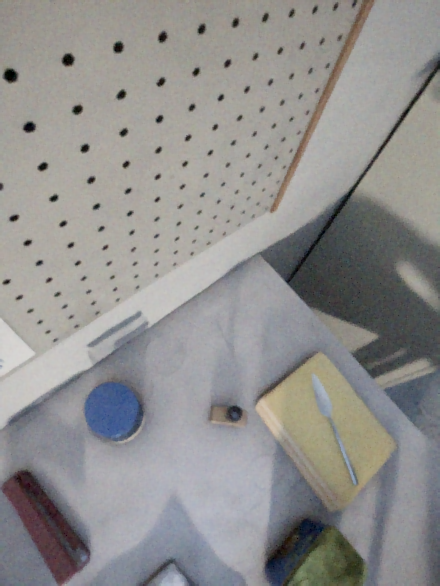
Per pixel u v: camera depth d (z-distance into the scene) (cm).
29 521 40.9
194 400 58.2
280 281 72.6
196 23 16.0
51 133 15.5
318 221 93.6
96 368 57.5
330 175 67.6
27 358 30.7
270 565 46.6
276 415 56.5
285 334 67.1
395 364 110.6
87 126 16.7
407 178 74.3
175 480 51.6
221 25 17.1
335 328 127.3
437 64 59.0
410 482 57.4
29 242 20.4
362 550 51.0
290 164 39.0
